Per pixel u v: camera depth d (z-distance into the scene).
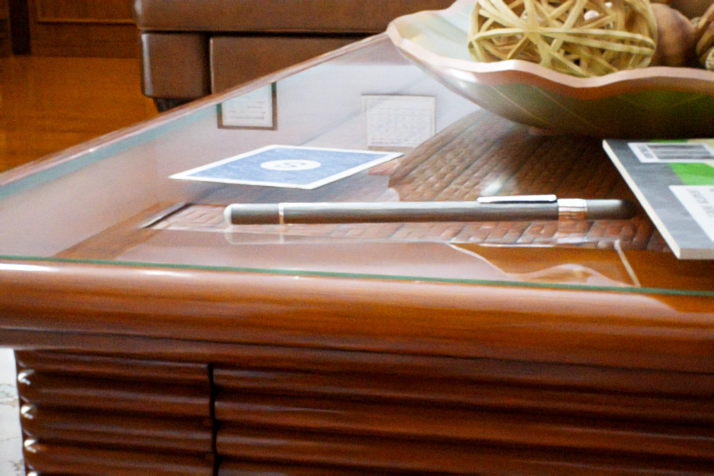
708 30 0.783
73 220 0.580
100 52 5.213
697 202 0.495
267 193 0.642
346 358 0.473
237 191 0.647
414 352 0.457
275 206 0.544
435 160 0.716
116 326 0.475
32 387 0.557
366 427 0.529
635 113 0.632
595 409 0.507
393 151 0.742
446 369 0.467
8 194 0.631
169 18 3.133
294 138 0.767
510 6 0.724
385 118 0.849
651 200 0.499
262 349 0.478
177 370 0.540
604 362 0.441
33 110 3.972
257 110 0.866
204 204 0.620
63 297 0.476
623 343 0.435
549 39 0.715
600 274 0.493
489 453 0.523
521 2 0.721
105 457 0.560
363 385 0.524
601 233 0.562
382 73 1.034
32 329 0.487
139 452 0.560
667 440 0.504
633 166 0.560
